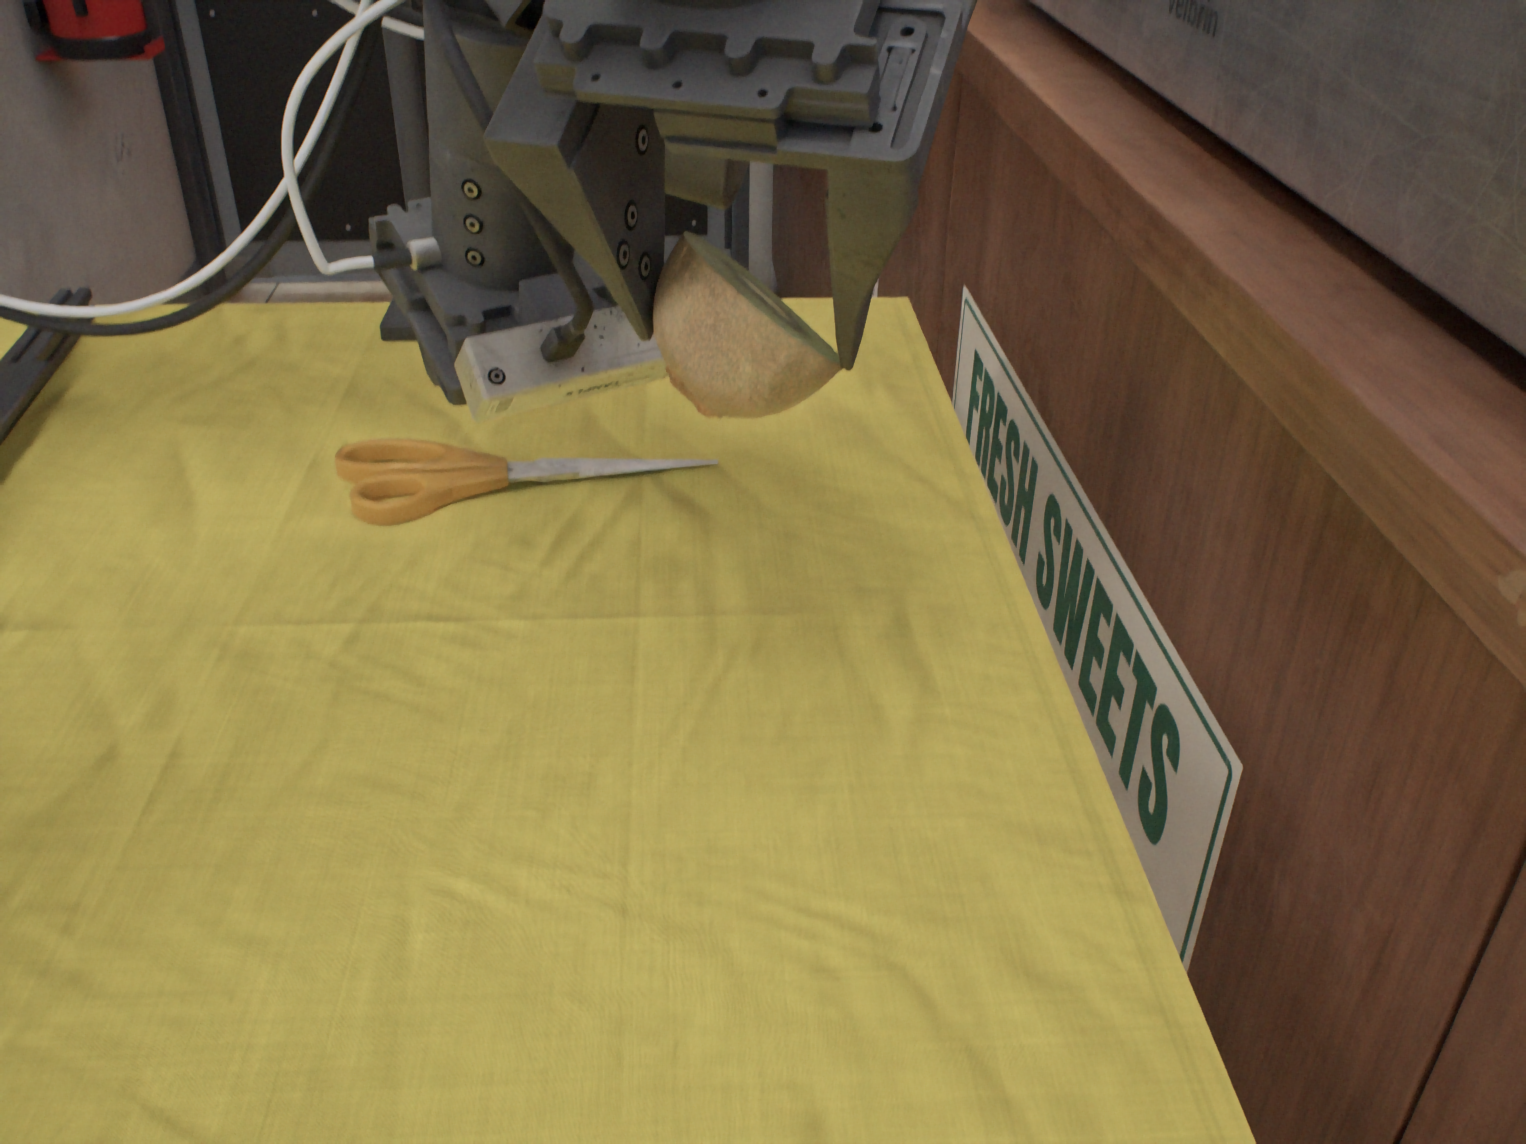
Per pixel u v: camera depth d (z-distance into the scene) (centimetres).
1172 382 68.0
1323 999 54.1
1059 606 88.5
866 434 75.4
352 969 42.9
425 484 67.8
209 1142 37.6
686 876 46.4
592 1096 39.0
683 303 36.1
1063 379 86.3
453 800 49.6
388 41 78.2
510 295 53.1
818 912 45.1
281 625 59.0
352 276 309.7
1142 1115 38.6
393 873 46.4
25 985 42.2
